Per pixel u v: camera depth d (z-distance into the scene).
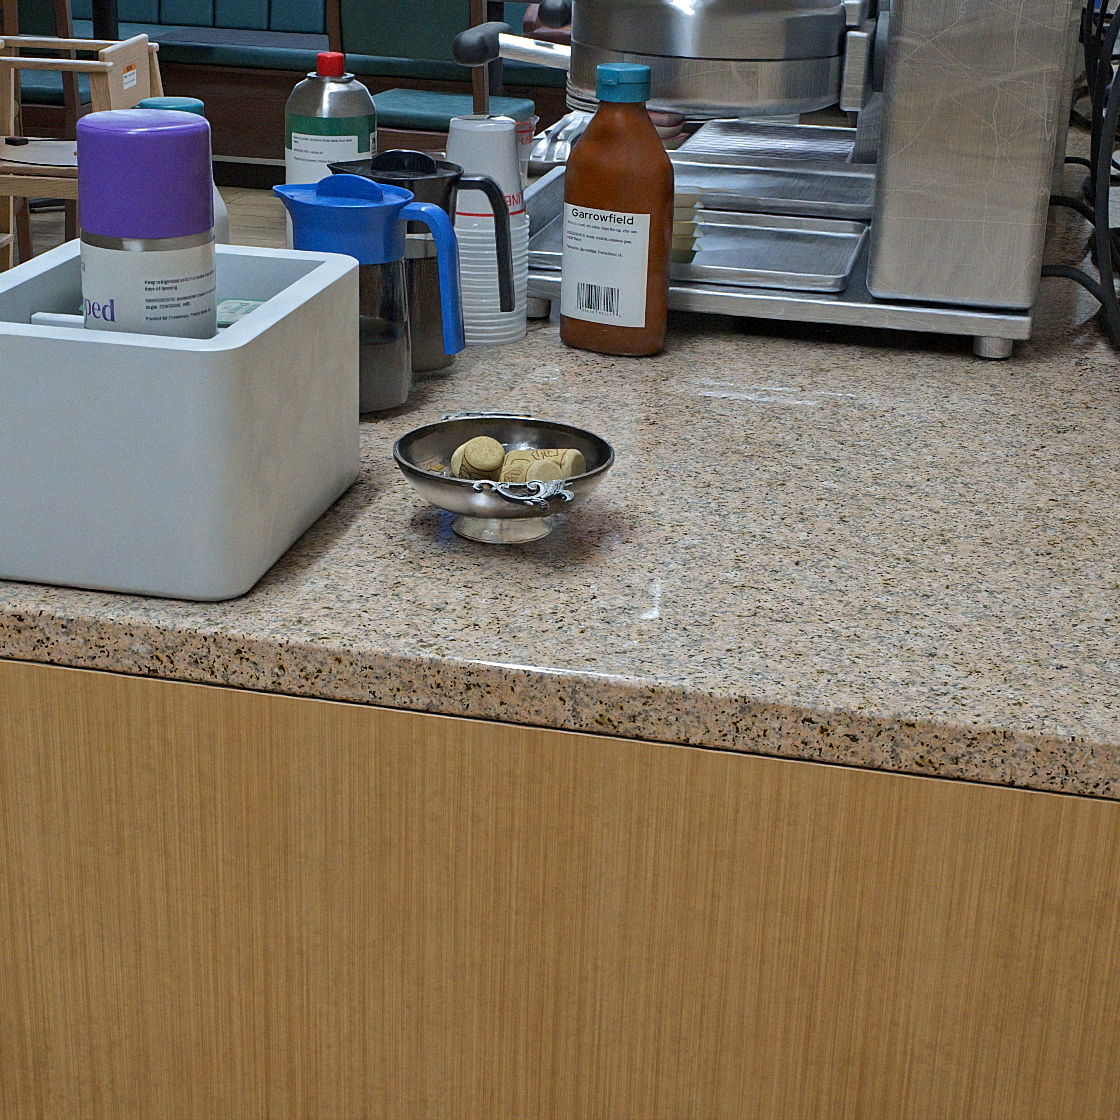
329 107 1.461
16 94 5.469
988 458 1.289
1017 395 1.425
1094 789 0.921
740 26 1.484
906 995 0.977
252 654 0.994
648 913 0.993
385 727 0.991
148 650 1.006
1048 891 0.943
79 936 1.073
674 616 1.029
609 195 1.447
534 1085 1.041
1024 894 0.946
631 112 1.436
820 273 1.583
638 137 1.436
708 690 0.948
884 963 0.974
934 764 0.934
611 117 1.436
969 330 1.498
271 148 6.703
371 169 1.390
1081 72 3.087
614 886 0.992
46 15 5.532
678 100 1.506
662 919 0.992
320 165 1.473
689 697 0.950
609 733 0.966
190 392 0.983
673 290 1.537
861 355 1.512
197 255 1.012
